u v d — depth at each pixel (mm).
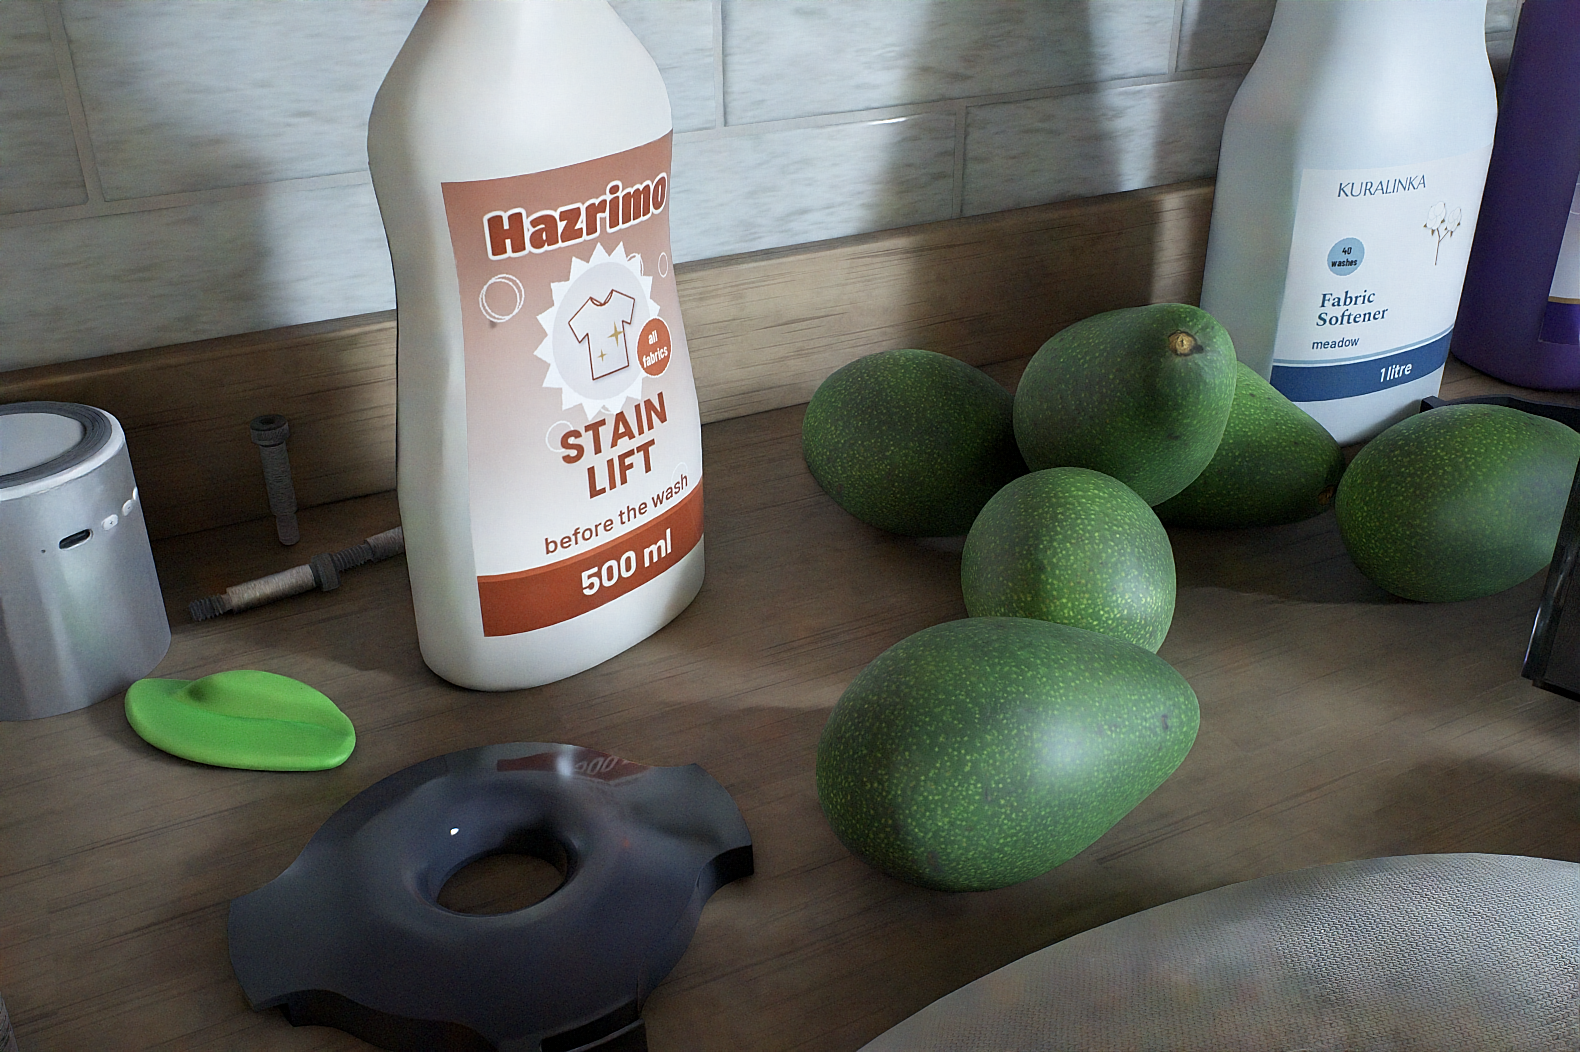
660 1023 293
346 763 368
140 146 434
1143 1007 214
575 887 308
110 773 365
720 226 534
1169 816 349
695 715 386
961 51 550
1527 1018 217
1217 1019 210
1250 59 617
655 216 377
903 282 562
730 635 420
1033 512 371
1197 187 614
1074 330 412
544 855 333
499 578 376
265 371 463
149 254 448
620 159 357
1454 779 361
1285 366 507
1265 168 484
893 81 542
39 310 440
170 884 329
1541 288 557
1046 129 584
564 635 392
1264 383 458
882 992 300
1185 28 595
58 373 437
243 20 433
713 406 545
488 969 289
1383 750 372
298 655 411
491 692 395
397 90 332
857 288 553
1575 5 519
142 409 450
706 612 431
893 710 304
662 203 379
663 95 370
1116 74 588
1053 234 586
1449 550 407
